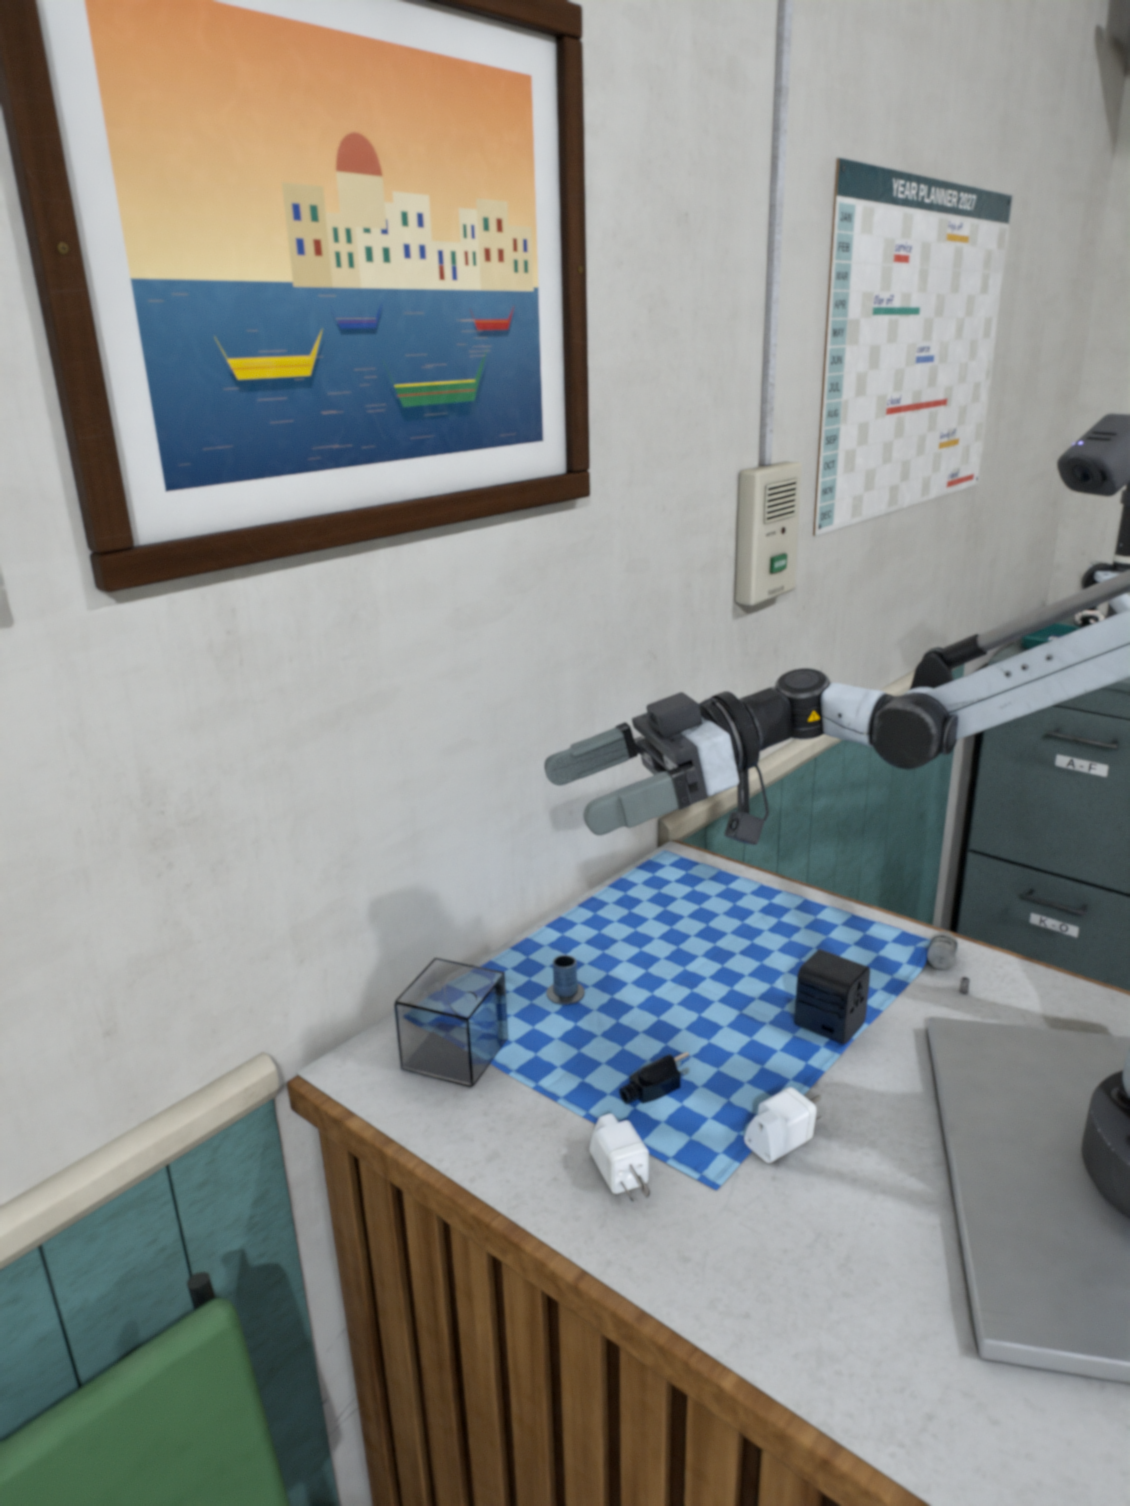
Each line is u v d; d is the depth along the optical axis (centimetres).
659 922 121.8
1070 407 238.1
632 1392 79.9
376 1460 117.3
